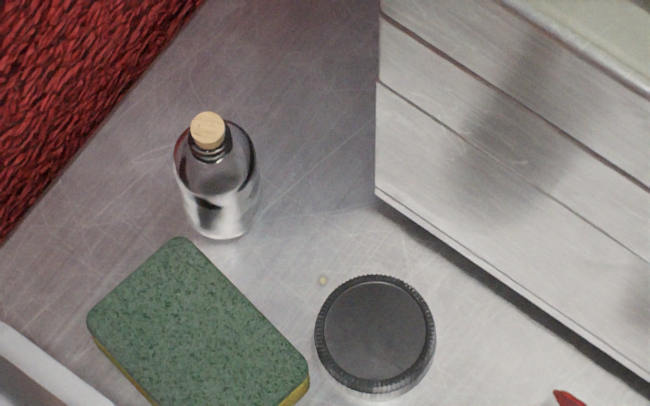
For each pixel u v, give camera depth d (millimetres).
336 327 872
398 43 723
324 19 949
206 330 859
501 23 648
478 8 650
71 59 882
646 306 784
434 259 902
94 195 918
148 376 851
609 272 779
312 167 921
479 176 786
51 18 835
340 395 879
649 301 777
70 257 907
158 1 934
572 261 797
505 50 664
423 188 846
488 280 898
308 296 897
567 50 631
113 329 860
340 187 917
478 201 812
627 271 765
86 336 892
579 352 884
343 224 910
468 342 887
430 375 882
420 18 690
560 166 719
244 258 905
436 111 757
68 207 916
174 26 973
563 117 679
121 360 855
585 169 706
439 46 700
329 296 876
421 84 743
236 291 865
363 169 920
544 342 886
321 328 871
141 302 864
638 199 696
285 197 915
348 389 870
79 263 906
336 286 898
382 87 774
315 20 949
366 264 902
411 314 874
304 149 924
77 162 924
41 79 866
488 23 655
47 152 925
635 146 659
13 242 910
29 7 809
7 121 860
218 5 954
